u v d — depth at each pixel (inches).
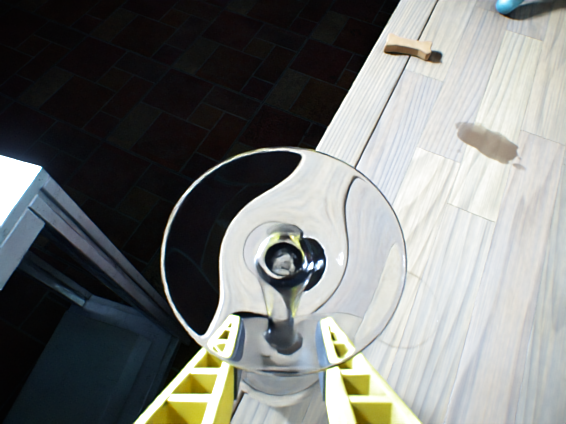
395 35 17.27
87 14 73.06
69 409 33.00
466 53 17.43
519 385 10.93
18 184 15.40
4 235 14.82
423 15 18.66
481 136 15.15
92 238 20.56
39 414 32.79
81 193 54.58
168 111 61.95
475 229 13.25
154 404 3.56
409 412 3.48
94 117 61.12
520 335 11.59
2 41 69.11
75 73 65.64
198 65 67.00
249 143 59.17
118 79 65.12
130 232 51.79
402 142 14.98
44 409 32.97
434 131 15.26
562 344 11.48
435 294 12.14
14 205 14.97
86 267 22.70
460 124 15.42
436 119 15.56
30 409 32.96
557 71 16.98
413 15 18.65
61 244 19.69
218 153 58.19
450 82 16.56
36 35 70.06
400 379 10.96
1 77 64.92
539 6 19.14
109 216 52.88
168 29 71.34
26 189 15.32
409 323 11.71
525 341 11.51
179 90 64.15
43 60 66.99
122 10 73.72
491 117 15.65
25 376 43.28
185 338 42.04
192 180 55.94
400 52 17.32
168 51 68.55
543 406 10.69
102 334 35.96
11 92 63.36
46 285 34.90
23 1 74.53
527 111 15.84
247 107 62.62
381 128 15.29
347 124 15.36
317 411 10.55
